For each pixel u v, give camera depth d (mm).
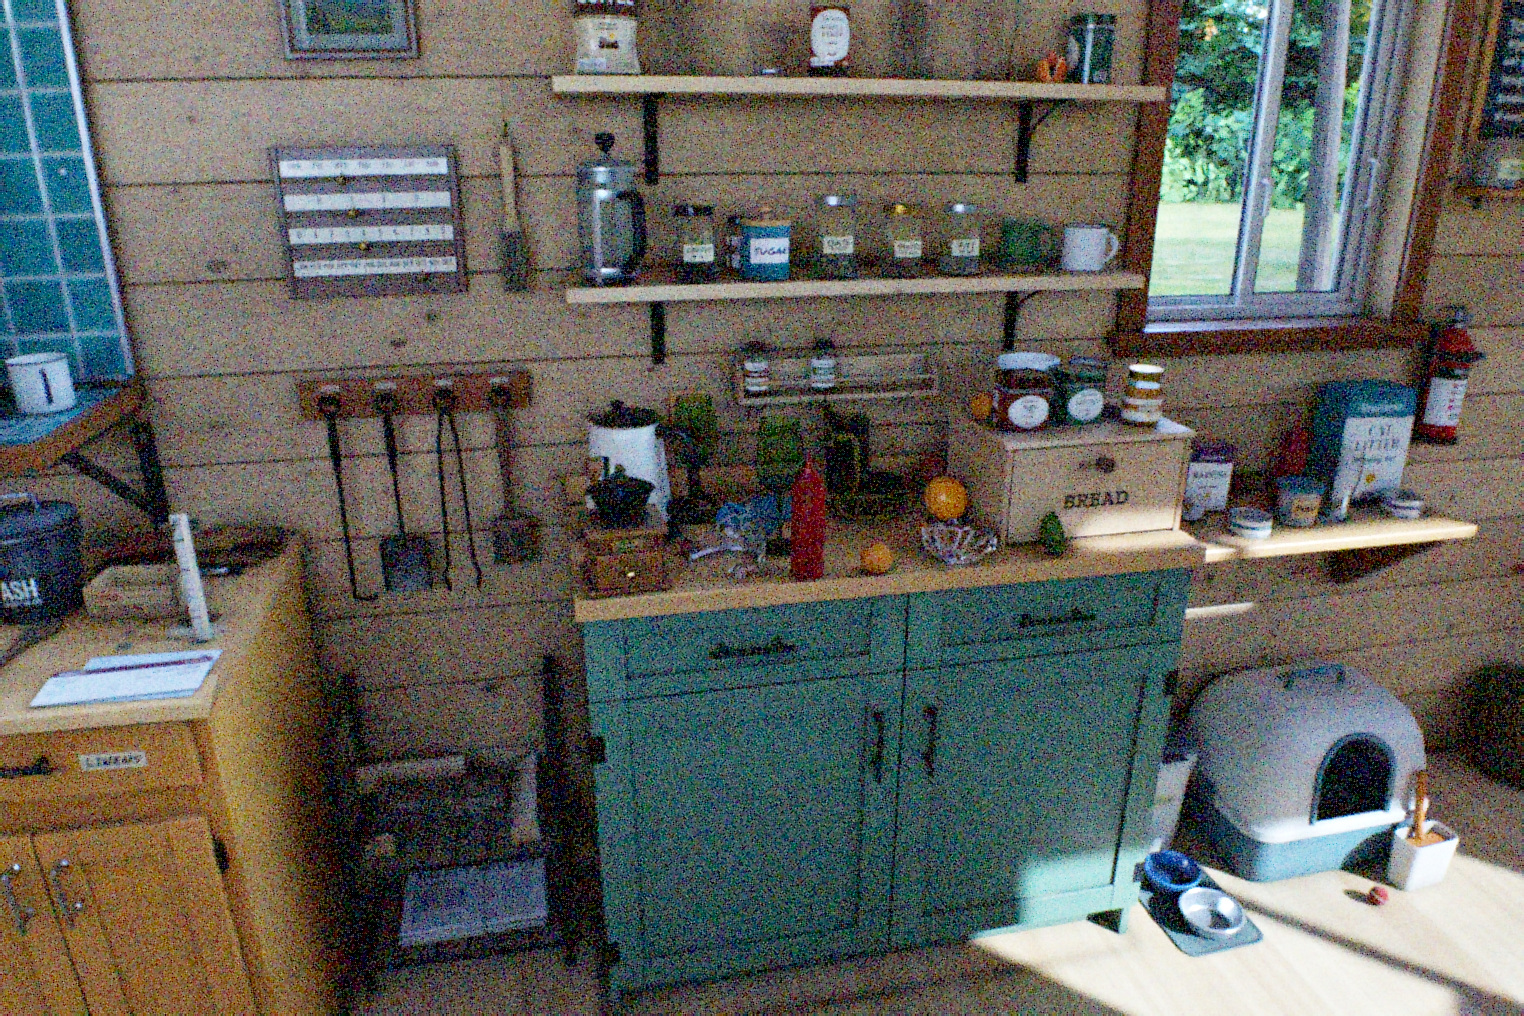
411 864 1886
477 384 1872
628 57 1616
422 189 1742
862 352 2025
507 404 1866
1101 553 1748
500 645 2078
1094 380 1779
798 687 1717
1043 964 2038
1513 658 2707
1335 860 2272
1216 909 2166
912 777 1831
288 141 1688
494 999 1951
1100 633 1809
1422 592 2552
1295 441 2150
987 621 1759
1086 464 1758
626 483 1591
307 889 1785
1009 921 2004
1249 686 2309
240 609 1591
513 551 1953
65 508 1565
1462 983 1962
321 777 1947
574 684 2142
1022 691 1826
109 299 1678
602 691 1643
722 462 2043
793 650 1659
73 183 1608
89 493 1810
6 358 1674
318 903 1848
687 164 1835
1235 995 1952
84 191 1616
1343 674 2304
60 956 1429
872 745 1788
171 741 1354
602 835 1737
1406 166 2169
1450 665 2663
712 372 1976
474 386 1872
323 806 1944
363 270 1767
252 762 1547
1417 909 2164
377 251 1761
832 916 1914
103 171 1643
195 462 1832
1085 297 2083
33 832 1370
